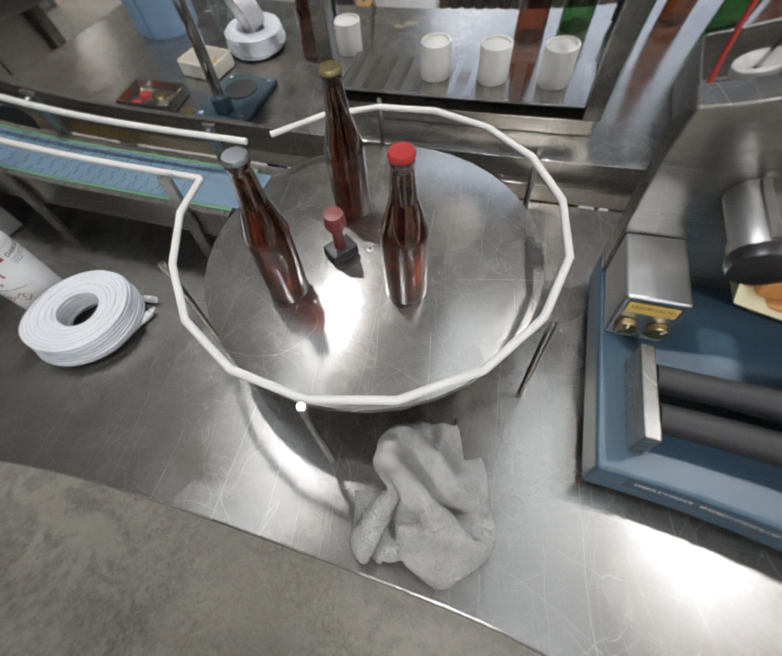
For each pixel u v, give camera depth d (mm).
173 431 663
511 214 682
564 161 840
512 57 1182
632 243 586
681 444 520
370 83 1102
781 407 494
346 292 624
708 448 516
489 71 1017
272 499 594
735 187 510
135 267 864
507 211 686
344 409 523
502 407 638
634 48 1136
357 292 622
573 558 528
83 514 1441
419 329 577
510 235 657
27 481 1524
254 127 1003
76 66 1334
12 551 1416
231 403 680
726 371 565
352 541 533
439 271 630
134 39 1418
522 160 863
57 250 909
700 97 469
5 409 712
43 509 1467
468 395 652
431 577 507
